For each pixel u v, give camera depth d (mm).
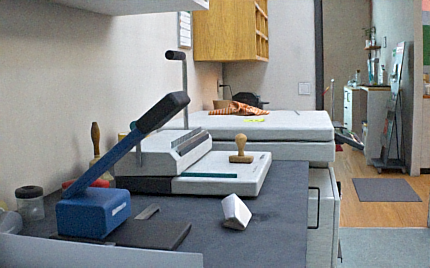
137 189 1045
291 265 644
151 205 910
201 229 811
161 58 1906
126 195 797
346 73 8160
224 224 825
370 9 7838
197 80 2524
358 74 8115
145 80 1723
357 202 3931
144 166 1033
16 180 932
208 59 2412
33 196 843
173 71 2078
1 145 881
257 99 2992
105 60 1373
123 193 791
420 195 4030
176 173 1019
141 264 564
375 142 5413
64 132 1139
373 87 5701
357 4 7928
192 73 2415
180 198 1016
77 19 1188
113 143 1443
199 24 2395
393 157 5390
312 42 3076
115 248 569
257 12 2565
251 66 3189
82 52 1225
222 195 1006
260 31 2584
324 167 1912
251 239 755
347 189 4380
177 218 876
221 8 2358
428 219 3152
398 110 5297
